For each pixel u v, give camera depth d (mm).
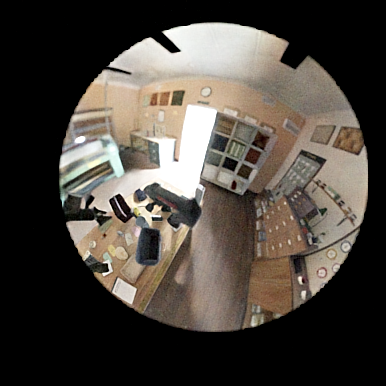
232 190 2348
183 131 2229
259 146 1721
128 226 344
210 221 1487
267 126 1294
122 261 162
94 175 846
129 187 1351
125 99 1314
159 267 251
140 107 2013
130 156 2219
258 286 442
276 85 736
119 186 1224
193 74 1116
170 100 1739
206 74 1086
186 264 755
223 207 1871
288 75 383
